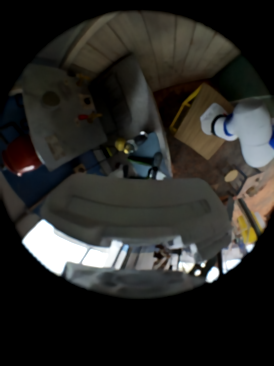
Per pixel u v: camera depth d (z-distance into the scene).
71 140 0.208
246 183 0.528
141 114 0.387
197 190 0.068
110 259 0.423
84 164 0.474
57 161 0.157
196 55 0.222
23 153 0.080
